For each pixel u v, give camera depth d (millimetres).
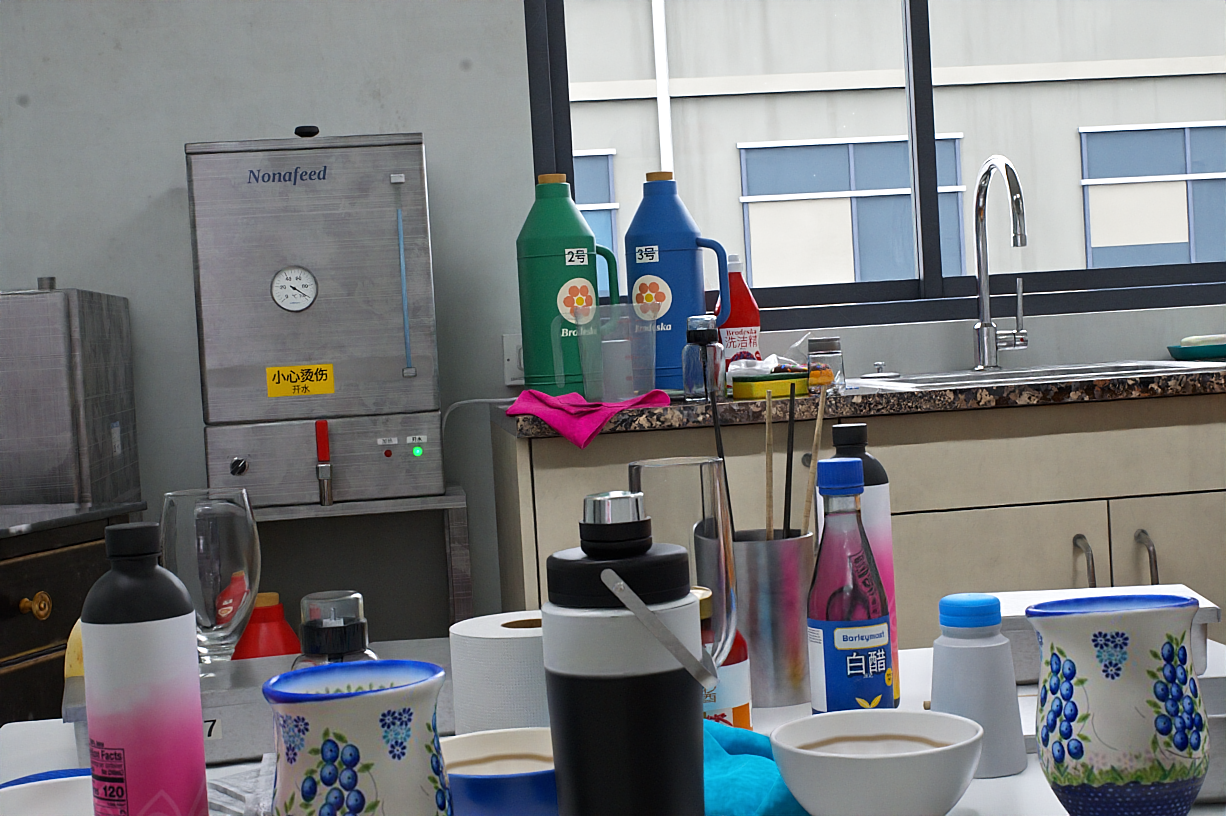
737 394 2690
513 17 3135
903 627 2653
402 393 2848
